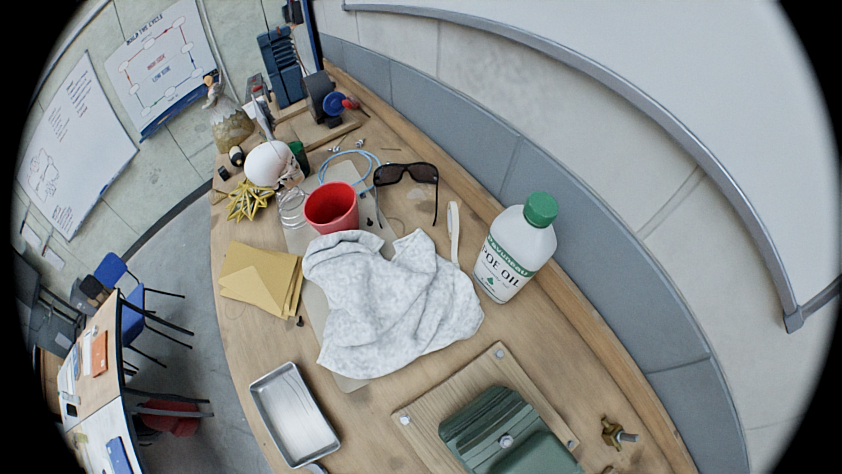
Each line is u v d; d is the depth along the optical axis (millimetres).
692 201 145
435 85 445
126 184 976
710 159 102
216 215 526
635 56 126
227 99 610
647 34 101
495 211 459
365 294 373
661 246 199
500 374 333
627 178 214
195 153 1466
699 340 157
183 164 1426
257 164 351
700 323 157
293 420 287
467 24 265
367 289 379
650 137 165
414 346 345
